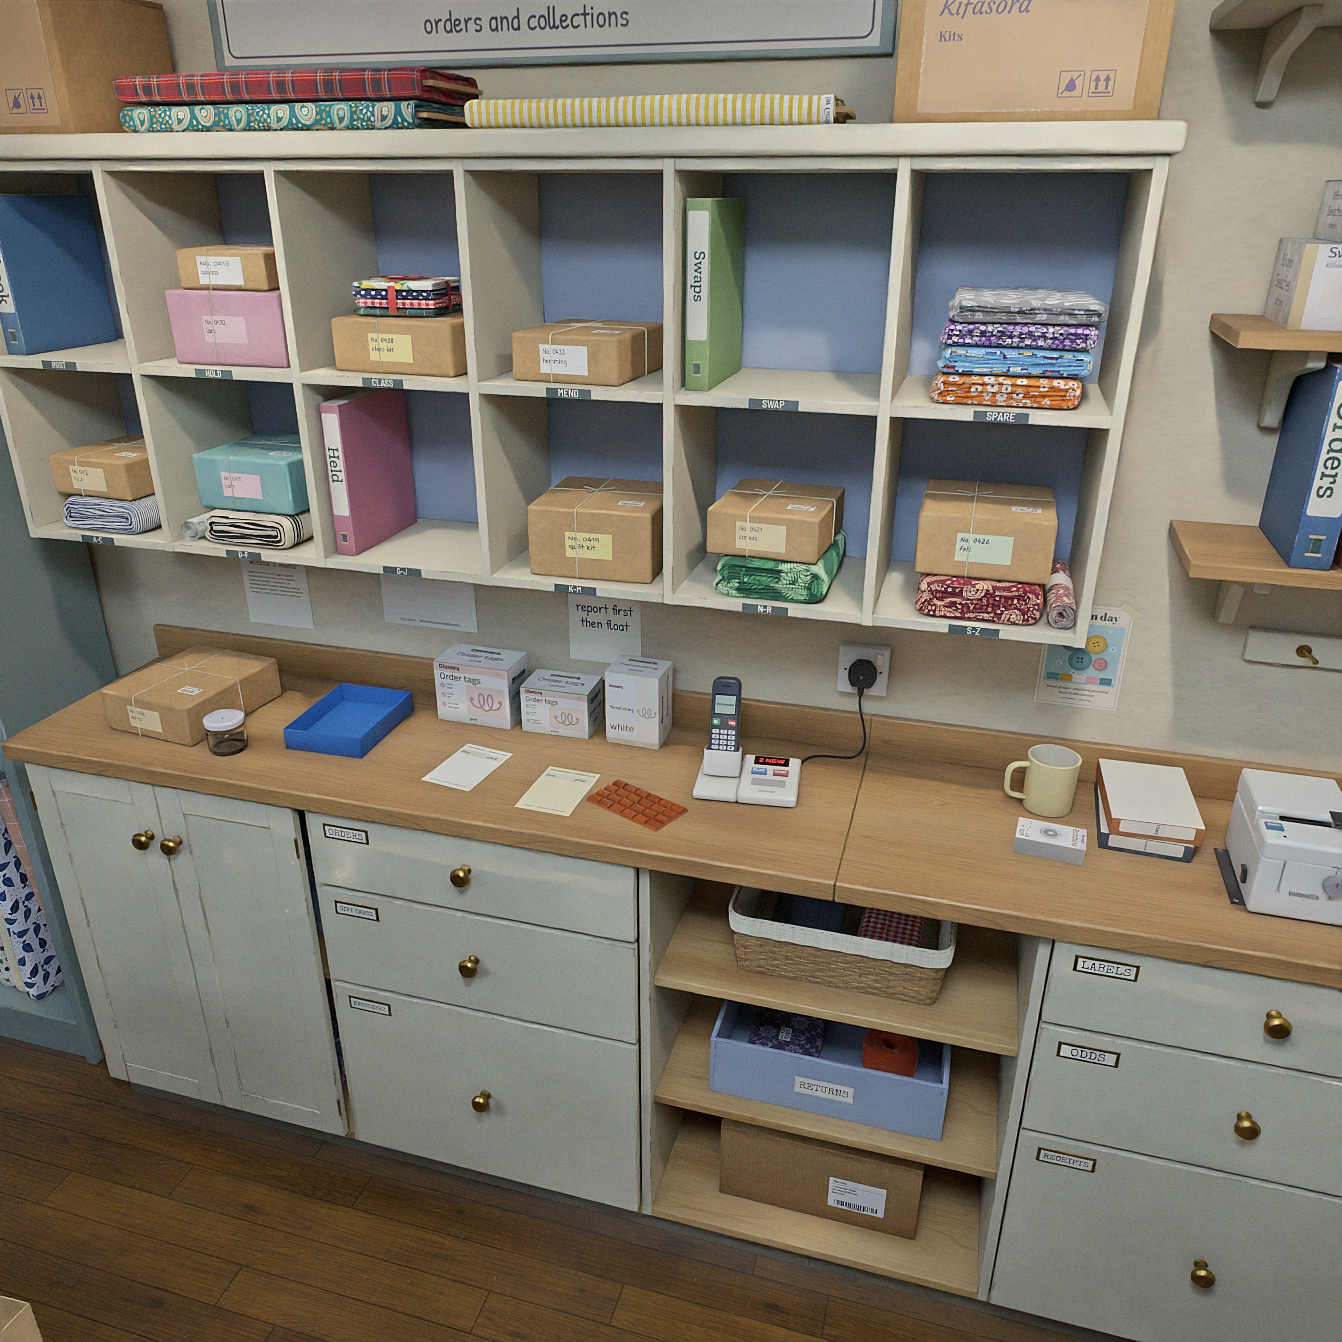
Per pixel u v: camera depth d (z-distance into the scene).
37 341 1.829
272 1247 2.009
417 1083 1.993
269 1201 2.100
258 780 1.813
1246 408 1.548
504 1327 1.869
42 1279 1.948
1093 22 1.208
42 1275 1.955
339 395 1.760
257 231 1.862
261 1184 2.136
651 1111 1.883
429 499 1.973
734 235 1.551
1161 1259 1.666
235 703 1.999
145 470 1.886
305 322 1.650
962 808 1.738
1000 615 1.507
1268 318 1.442
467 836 1.710
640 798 1.749
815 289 1.642
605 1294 1.925
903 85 1.284
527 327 1.721
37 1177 2.149
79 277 1.897
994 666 1.804
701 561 1.767
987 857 1.610
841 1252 1.895
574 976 1.779
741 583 1.597
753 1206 1.980
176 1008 2.113
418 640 2.112
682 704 1.978
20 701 2.111
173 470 1.832
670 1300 1.915
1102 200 1.491
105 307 1.960
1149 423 1.592
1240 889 1.535
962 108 1.276
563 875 1.702
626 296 1.727
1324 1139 1.502
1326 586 1.406
